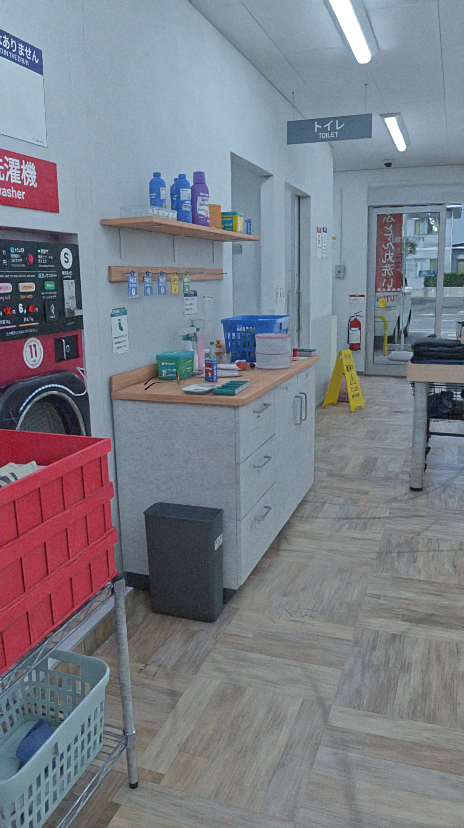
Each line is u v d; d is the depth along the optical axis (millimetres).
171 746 1675
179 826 1414
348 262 7813
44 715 1557
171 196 2634
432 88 4239
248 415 2325
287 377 2761
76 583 1245
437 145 6122
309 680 1952
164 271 2743
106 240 2300
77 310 2020
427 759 1602
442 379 3439
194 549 2243
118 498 2506
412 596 2459
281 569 2720
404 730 1715
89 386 2255
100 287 2283
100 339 2306
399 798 1479
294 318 5541
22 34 1773
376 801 1473
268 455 2619
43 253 1886
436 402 3762
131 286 2389
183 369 2618
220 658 2079
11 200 1783
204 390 2267
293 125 4373
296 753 1641
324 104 4650
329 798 1487
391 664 2022
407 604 2399
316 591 2520
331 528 3158
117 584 1393
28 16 1790
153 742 1691
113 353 2399
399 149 6010
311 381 3339
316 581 2604
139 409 2362
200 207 2713
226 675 1986
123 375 2439
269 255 4424
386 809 1448
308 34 3274
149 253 2630
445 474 3979
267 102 4060
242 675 1985
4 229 1878
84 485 1247
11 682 1598
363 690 1895
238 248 4630
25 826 1145
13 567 1056
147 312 2647
